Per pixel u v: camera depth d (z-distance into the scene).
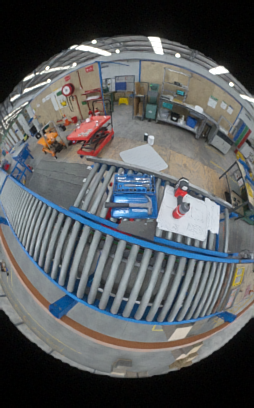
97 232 0.577
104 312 0.399
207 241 0.655
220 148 2.058
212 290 0.409
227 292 0.352
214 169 1.877
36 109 1.711
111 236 0.573
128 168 0.808
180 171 1.786
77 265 0.510
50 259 0.513
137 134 2.199
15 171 2.108
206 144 2.266
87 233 0.581
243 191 1.232
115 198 0.712
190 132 2.436
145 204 0.671
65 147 2.036
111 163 0.812
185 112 2.093
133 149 1.960
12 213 0.624
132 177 0.748
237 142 2.431
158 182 0.764
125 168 0.821
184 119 2.353
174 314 0.374
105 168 0.830
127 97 2.982
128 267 0.510
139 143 2.057
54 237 0.561
